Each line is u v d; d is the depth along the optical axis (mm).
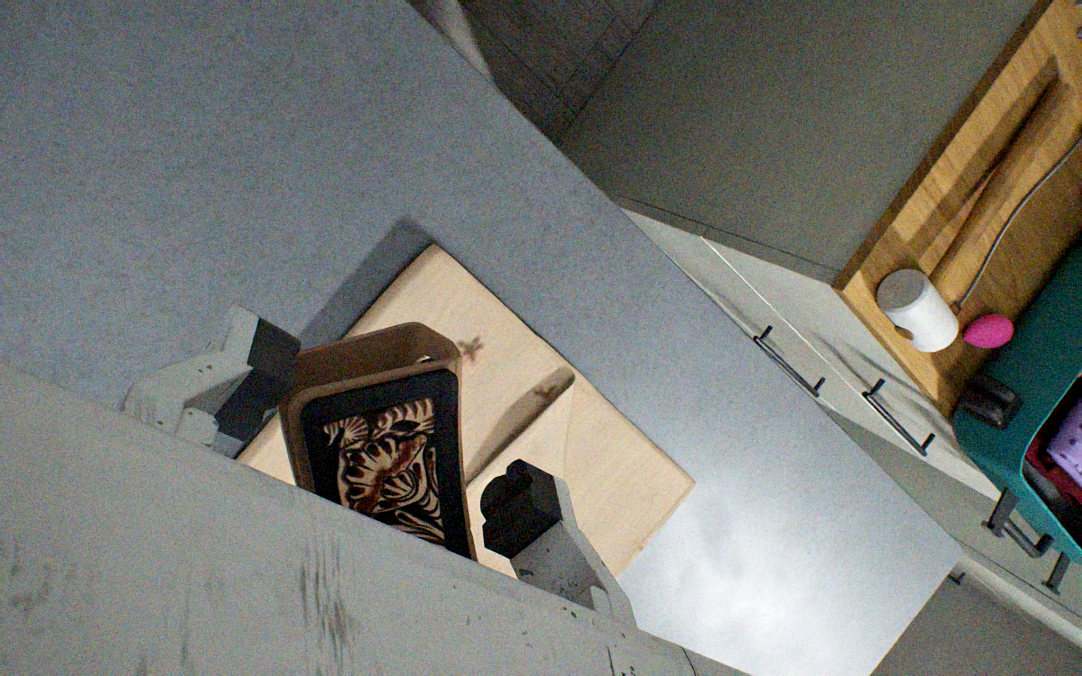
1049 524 956
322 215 372
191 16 317
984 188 766
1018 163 756
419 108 375
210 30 322
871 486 681
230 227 355
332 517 105
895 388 996
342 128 362
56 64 302
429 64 369
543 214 428
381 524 112
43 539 74
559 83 1354
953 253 758
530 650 116
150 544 82
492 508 177
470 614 111
